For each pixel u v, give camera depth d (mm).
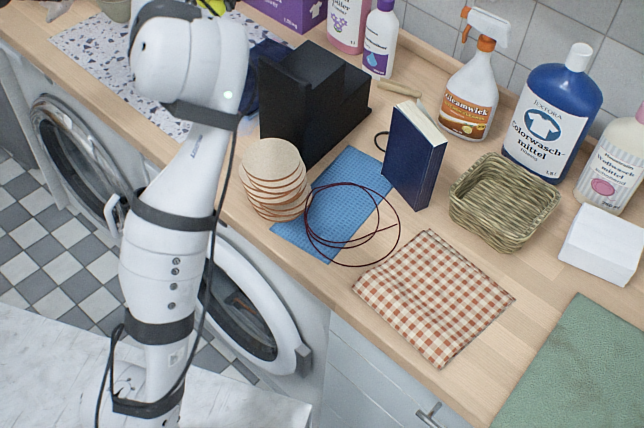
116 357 1137
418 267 1136
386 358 1145
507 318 1087
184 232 680
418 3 1505
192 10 627
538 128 1184
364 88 1270
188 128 1319
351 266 1134
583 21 1249
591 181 1193
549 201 1194
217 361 1986
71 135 1654
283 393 1852
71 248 2211
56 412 1074
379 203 1223
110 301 2095
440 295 1104
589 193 1211
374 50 1377
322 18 1543
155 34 602
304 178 1128
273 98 1149
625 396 1003
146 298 697
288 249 1153
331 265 1136
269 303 1415
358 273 1129
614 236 1134
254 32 1514
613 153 1124
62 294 2103
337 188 1239
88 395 758
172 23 608
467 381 1017
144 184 1623
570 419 977
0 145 2452
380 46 1359
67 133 1661
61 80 1402
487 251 1168
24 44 1457
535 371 1021
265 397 1104
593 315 1087
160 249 678
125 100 1360
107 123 1359
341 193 1232
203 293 1733
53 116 1674
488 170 1245
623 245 1122
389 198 1233
